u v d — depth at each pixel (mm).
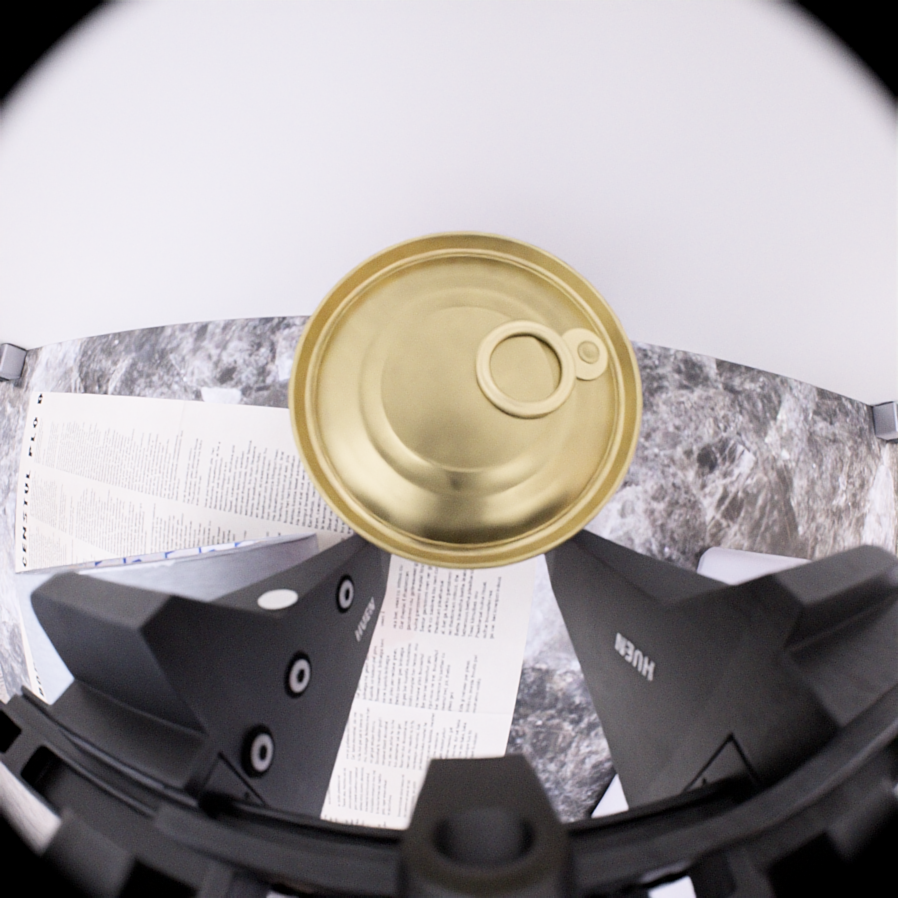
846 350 130
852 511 176
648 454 180
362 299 79
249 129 67
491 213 106
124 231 95
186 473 177
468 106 65
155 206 88
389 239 123
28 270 94
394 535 74
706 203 80
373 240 124
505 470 75
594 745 161
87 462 177
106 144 53
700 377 185
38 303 126
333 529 175
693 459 180
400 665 167
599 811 144
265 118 64
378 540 69
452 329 78
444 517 74
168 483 176
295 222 111
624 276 130
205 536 173
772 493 178
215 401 182
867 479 179
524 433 76
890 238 51
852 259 71
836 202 54
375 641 168
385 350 78
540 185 91
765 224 78
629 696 53
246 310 178
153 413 181
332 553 75
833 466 180
